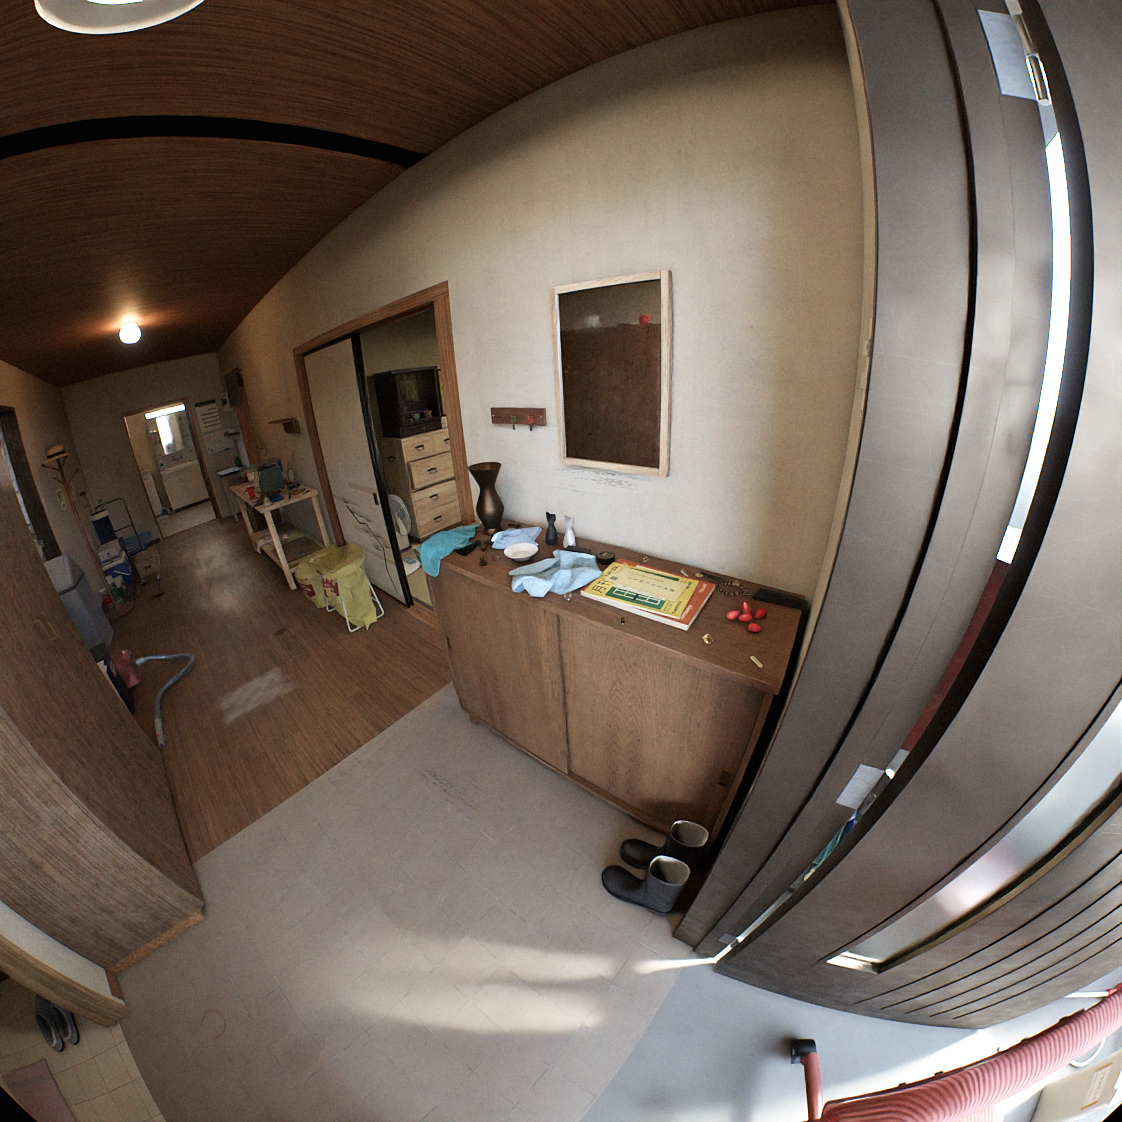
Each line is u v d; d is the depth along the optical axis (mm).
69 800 496
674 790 1079
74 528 2428
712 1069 524
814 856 478
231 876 960
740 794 1348
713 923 735
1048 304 159
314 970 743
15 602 593
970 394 218
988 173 142
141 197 749
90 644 1927
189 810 1160
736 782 879
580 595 1061
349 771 1488
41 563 850
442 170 1150
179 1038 368
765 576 1052
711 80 609
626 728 1099
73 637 942
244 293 2321
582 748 1286
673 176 779
